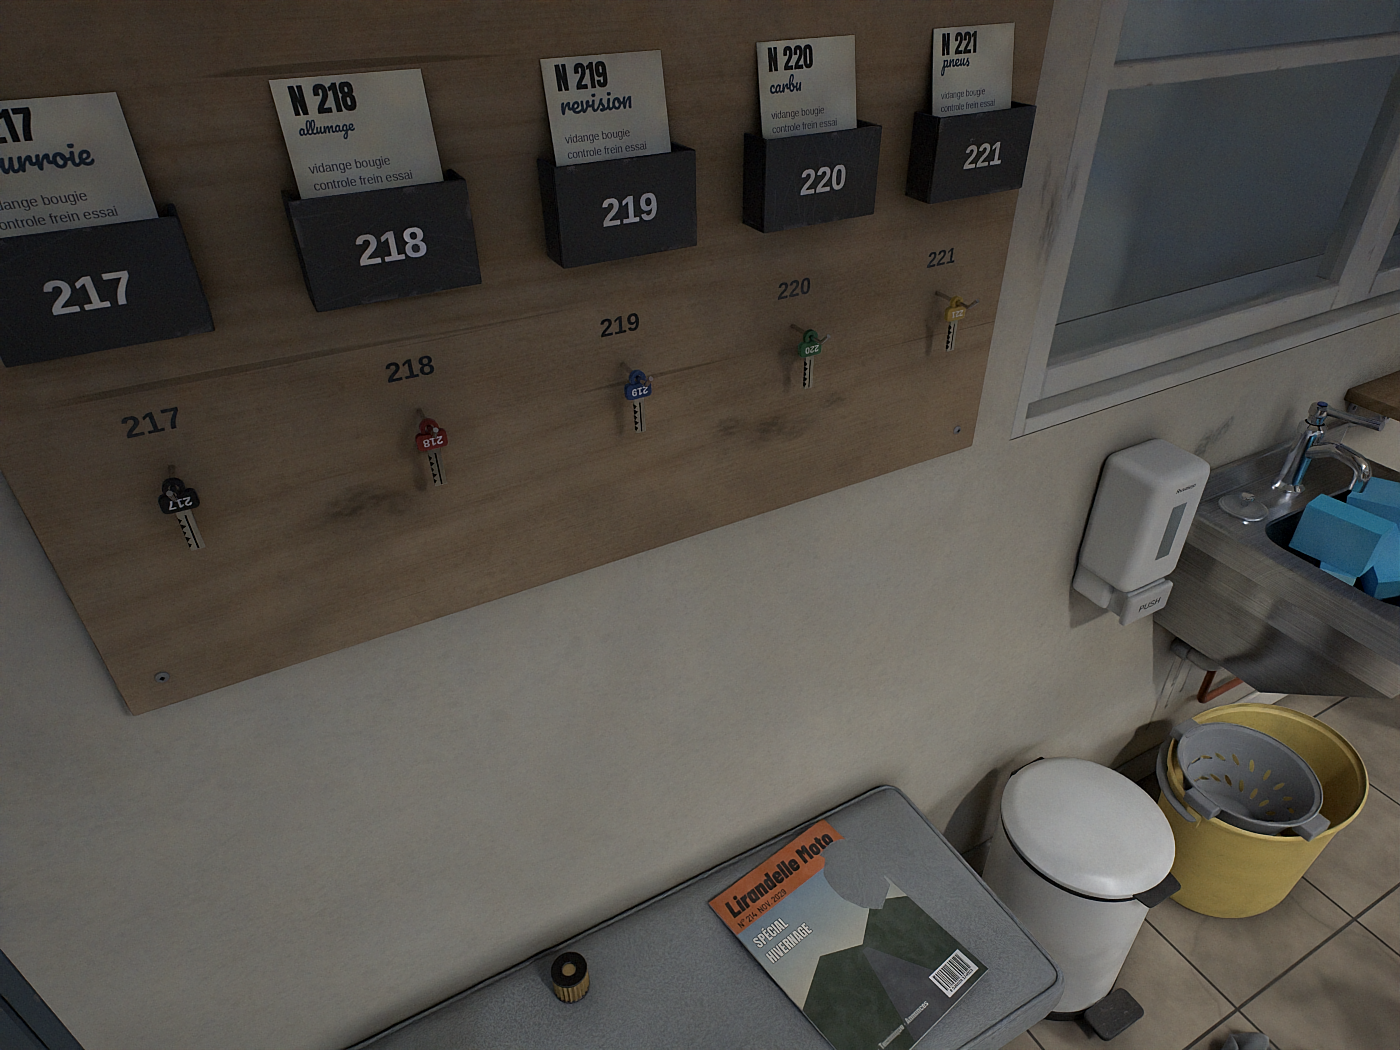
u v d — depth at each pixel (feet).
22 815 2.295
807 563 3.310
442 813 3.033
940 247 2.783
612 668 3.084
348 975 3.211
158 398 1.914
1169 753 5.184
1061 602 4.395
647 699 3.254
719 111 2.207
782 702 3.672
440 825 3.057
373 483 2.253
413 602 2.489
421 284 1.954
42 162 1.608
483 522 2.470
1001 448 3.536
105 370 1.839
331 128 1.802
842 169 2.332
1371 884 5.432
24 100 1.568
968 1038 3.389
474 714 2.879
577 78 1.994
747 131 2.270
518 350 2.264
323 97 1.778
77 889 2.484
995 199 2.795
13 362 1.661
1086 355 3.656
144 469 1.972
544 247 2.163
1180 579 4.602
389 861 3.024
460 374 2.221
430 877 3.163
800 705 3.746
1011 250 3.014
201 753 2.460
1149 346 3.820
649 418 2.568
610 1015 3.450
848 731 4.032
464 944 3.447
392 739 2.765
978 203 2.769
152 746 2.377
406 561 2.412
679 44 2.078
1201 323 3.936
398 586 2.439
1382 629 3.748
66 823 2.367
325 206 1.785
